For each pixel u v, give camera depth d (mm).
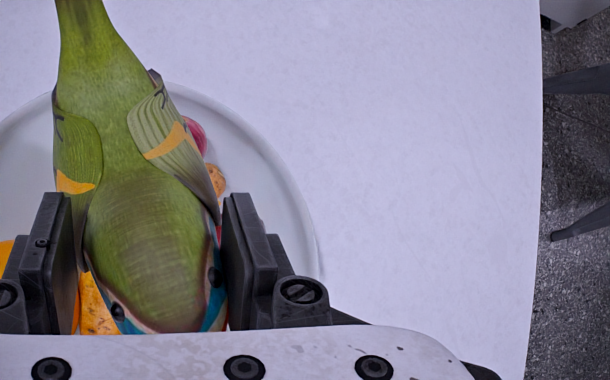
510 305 365
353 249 338
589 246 1418
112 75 167
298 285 115
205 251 136
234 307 130
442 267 354
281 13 352
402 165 358
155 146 159
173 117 172
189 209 142
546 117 1444
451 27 390
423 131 367
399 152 359
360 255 339
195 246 134
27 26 301
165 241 129
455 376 75
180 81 325
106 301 132
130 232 129
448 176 367
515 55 404
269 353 73
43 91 299
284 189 309
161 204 136
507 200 378
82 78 164
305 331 79
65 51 160
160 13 328
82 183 150
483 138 381
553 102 1462
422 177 361
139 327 125
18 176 277
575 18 1372
